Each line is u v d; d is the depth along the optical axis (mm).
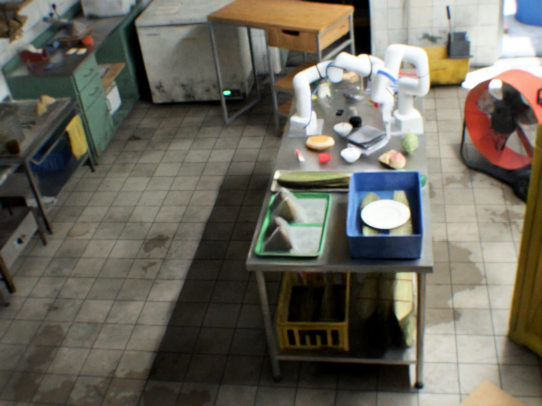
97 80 5430
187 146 5570
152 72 6057
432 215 4413
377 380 3346
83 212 4926
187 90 6112
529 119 4211
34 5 5541
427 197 3182
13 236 4235
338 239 2997
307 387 3362
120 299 4077
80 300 4111
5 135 4402
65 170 5121
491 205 4428
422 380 3250
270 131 5617
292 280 3643
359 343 3299
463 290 3802
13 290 4232
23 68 5190
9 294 4235
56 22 5514
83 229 4744
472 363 3362
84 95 5206
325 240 3001
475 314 3638
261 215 3216
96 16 6006
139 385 3494
